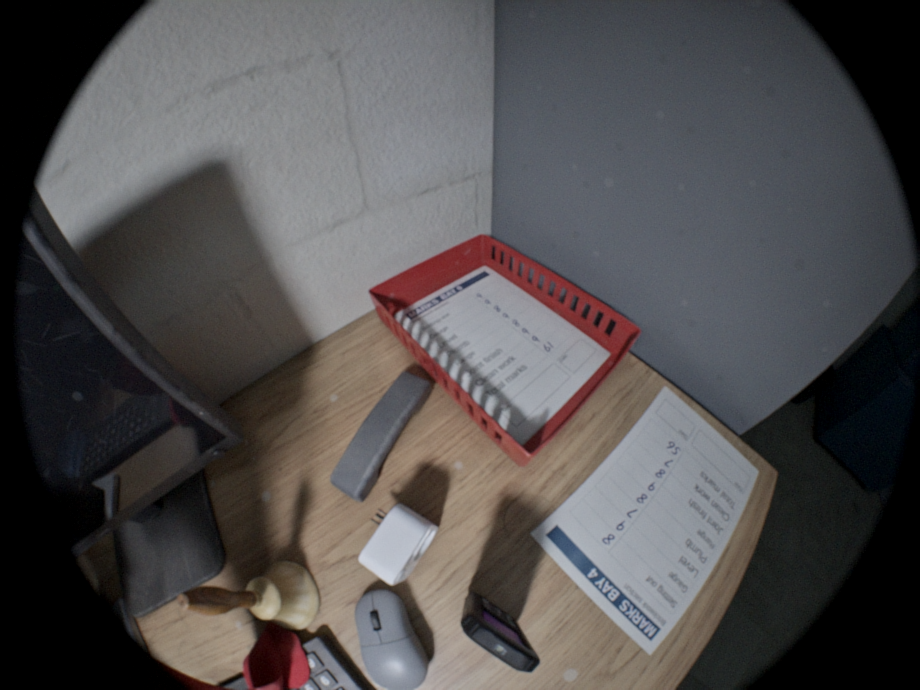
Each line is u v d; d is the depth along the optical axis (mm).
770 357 263
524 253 563
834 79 76
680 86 205
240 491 284
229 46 153
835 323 174
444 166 436
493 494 301
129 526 197
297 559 238
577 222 428
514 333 457
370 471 290
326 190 335
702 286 313
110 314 109
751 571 567
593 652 170
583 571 234
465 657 178
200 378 330
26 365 56
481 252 579
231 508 266
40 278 57
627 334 400
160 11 80
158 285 233
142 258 204
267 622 180
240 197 262
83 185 116
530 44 297
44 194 81
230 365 362
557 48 277
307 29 191
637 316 425
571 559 244
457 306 500
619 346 422
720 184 234
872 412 519
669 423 343
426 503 295
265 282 344
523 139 414
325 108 268
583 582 225
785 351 242
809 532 569
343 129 299
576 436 344
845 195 122
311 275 391
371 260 452
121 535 183
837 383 826
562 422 354
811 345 208
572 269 488
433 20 263
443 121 382
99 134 106
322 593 216
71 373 88
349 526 272
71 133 81
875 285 121
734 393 328
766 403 285
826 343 190
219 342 332
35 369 63
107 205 147
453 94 361
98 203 138
